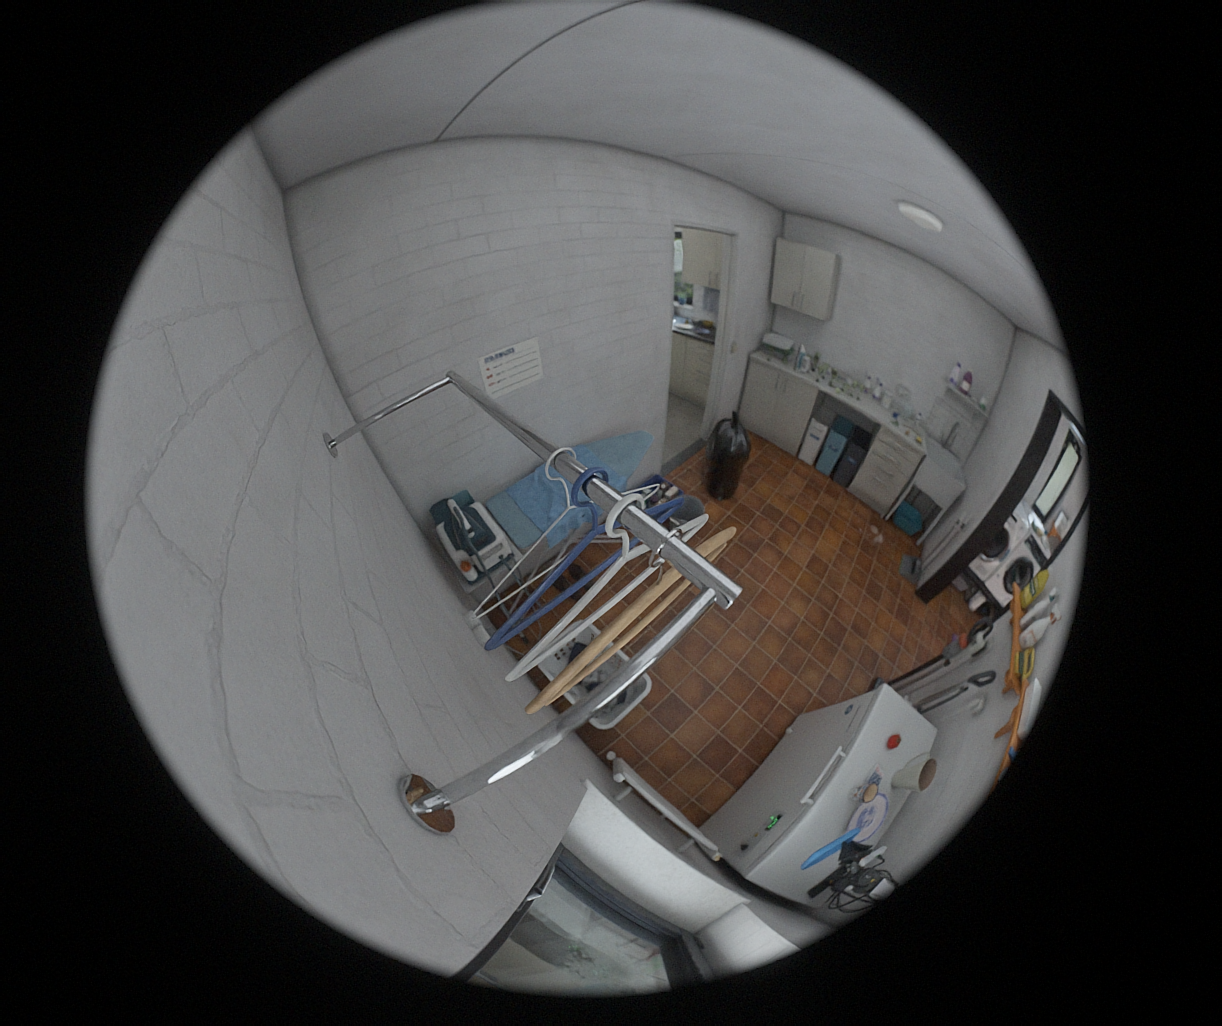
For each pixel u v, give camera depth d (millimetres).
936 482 1538
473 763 255
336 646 188
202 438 96
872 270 1471
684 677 1633
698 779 1170
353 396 896
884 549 1979
